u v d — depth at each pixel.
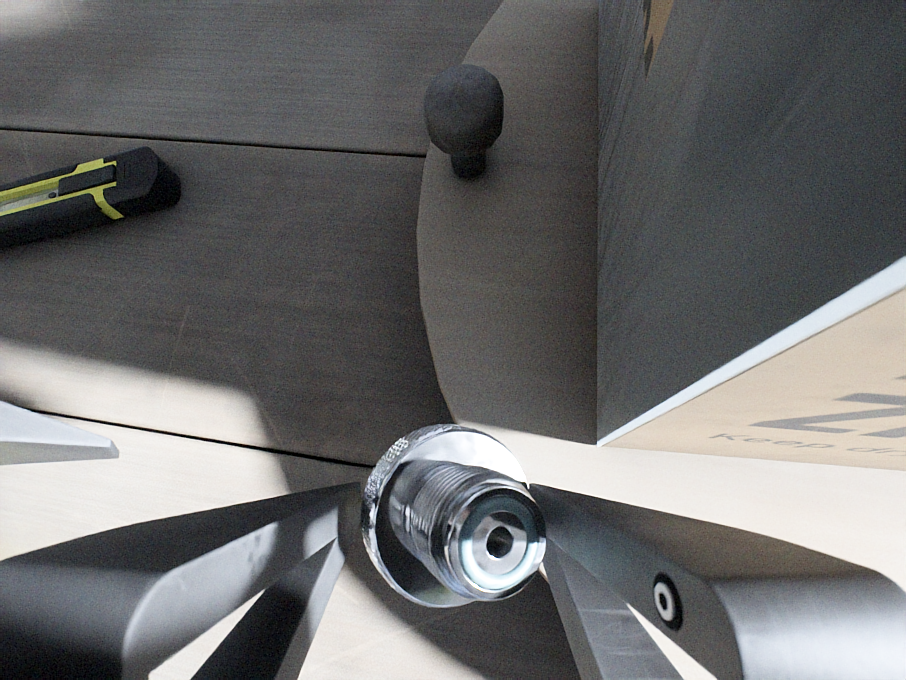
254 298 0.269
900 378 0.068
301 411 0.247
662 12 0.117
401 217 0.274
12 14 0.363
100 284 0.283
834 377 0.071
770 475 0.172
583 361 0.191
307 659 0.213
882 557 0.161
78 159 0.314
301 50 0.321
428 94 0.186
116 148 0.313
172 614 0.052
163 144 0.310
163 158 0.306
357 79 0.308
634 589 0.066
